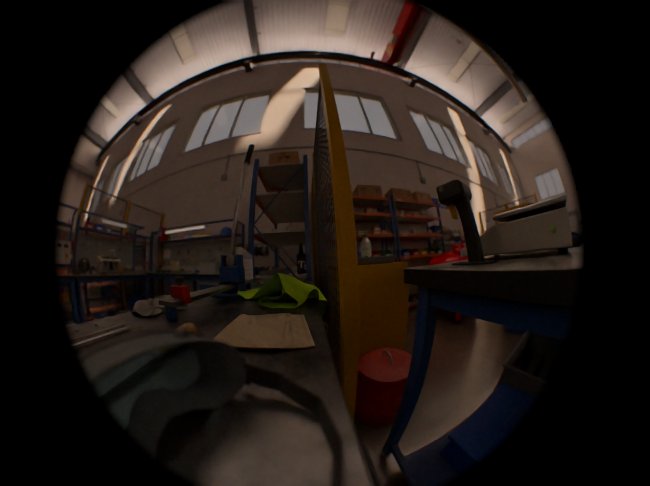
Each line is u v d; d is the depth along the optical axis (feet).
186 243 7.950
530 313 0.181
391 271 2.848
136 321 0.509
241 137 8.838
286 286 1.511
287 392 0.313
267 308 1.341
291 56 9.216
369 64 10.202
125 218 4.145
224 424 0.174
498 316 0.362
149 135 8.062
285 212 5.593
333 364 0.507
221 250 7.985
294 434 0.189
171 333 0.248
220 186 8.438
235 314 1.107
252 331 0.759
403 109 10.568
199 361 0.303
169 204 7.983
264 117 9.302
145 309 0.688
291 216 6.142
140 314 0.634
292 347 0.632
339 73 10.545
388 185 9.340
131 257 4.638
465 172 10.588
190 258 7.744
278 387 0.330
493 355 1.730
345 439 0.171
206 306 1.238
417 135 10.248
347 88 10.213
